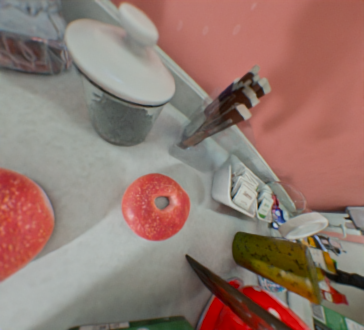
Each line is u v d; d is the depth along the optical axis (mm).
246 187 165
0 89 79
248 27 103
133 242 111
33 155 83
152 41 57
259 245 169
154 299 104
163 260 123
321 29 89
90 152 111
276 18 93
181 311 116
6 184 57
